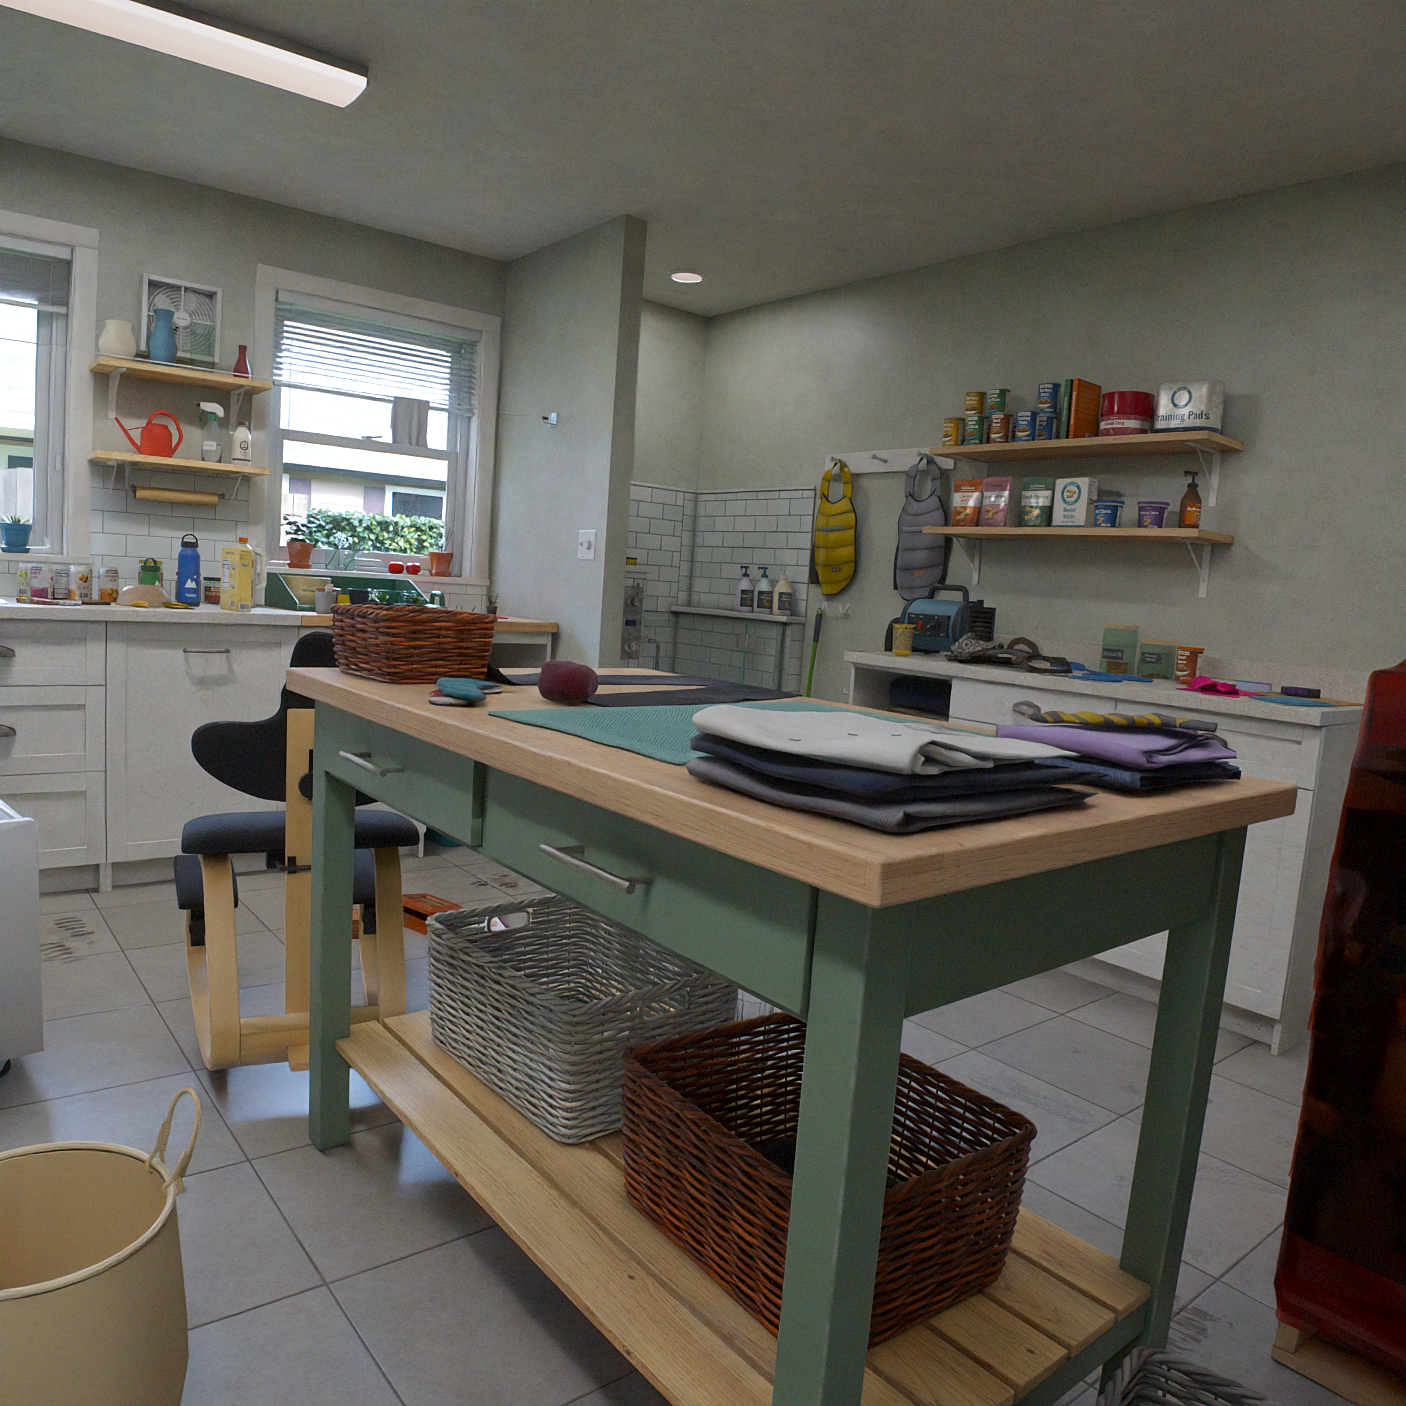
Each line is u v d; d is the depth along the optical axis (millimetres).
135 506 3675
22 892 1989
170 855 3347
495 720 1364
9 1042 1999
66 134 3236
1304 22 2171
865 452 4368
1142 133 2797
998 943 978
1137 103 2629
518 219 3899
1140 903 1150
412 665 1706
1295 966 2593
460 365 4406
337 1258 1605
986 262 3895
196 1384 1317
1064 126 2802
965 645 3537
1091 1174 2000
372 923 2804
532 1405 1338
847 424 4469
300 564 4064
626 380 3868
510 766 1210
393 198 3738
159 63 2733
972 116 2794
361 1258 1610
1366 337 2885
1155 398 3392
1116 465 3508
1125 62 2430
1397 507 2838
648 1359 1152
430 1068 1831
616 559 3945
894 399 4263
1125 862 1115
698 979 1704
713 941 981
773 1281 1197
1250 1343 1524
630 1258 1333
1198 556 3295
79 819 3168
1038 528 3472
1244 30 2233
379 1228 1691
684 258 4256
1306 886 2564
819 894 880
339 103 2810
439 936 1932
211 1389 1312
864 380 4388
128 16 2359
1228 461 3210
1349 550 2941
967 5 2251
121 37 2462
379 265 4118
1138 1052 2588
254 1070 2191
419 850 3931
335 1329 1447
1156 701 2803
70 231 3416
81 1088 2046
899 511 4256
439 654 1733
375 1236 1669
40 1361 1000
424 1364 1395
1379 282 2851
